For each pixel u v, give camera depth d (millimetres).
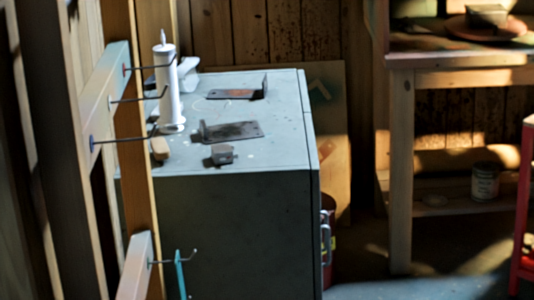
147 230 1835
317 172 1921
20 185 1138
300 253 2001
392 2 3219
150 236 1840
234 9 3360
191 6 3353
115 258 2732
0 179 1102
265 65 3444
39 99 1122
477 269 3175
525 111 3539
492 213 3570
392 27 3129
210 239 1984
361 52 3434
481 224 3491
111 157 2771
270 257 2004
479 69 2864
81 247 1212
